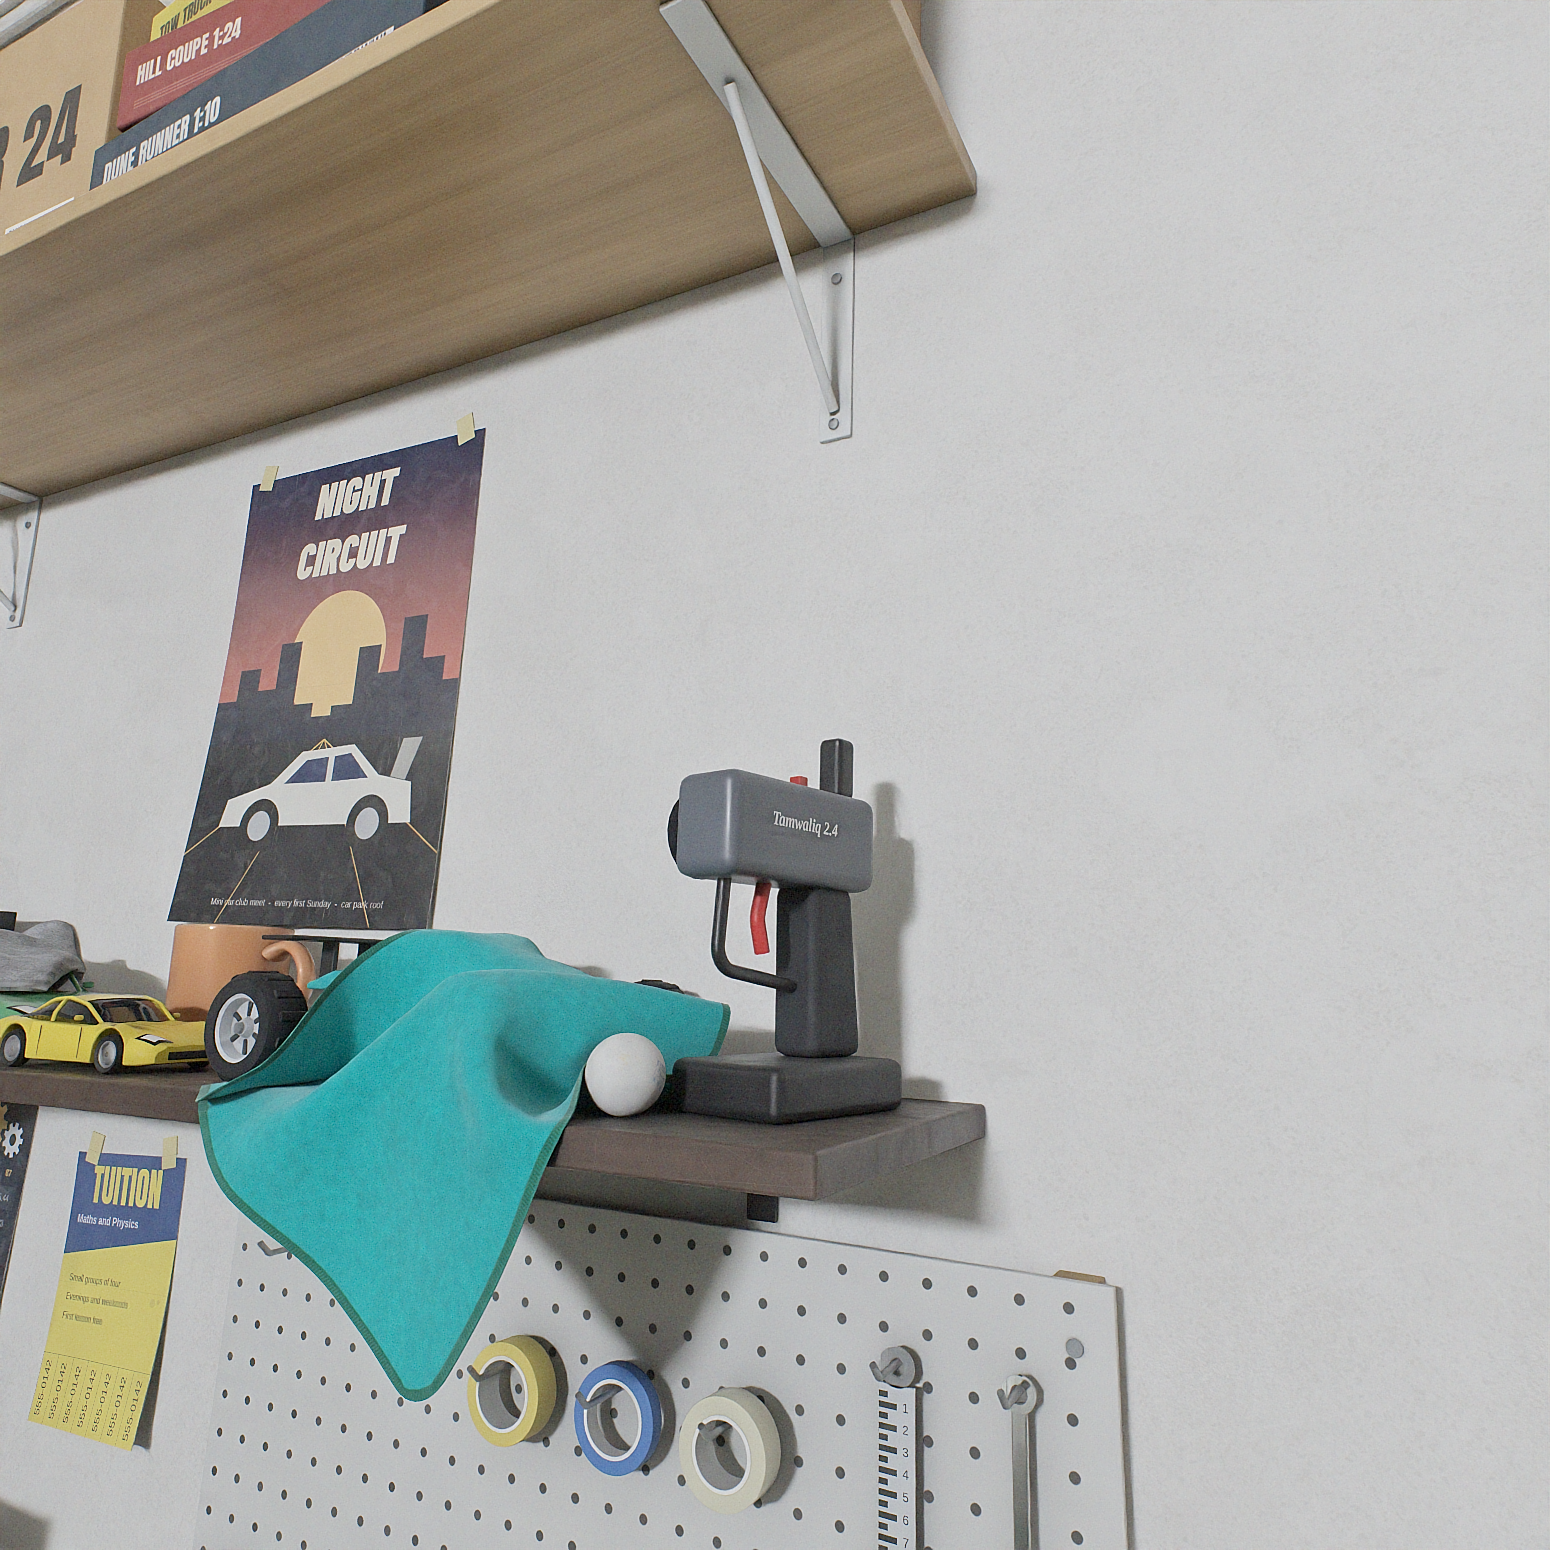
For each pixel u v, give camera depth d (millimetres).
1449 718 528
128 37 928
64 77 951
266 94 712
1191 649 592
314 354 915
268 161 703
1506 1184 485
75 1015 680
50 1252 961
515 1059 515
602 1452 617
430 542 902
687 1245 645
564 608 818
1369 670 549
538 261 788
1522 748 512
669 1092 537
